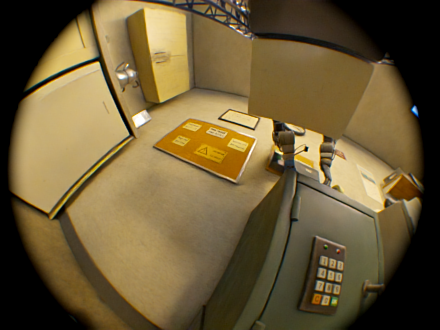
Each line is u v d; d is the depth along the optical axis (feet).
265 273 0.511
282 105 1.403
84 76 1.099
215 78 5.619
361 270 0.401
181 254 1.523
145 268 1.322
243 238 1.456
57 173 1.234
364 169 2.825
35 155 0.797
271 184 2.365
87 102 1.372
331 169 2.722
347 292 0.339
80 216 1.617
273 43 0.899
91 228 1.531
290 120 1.489
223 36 3.786
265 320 0.344
